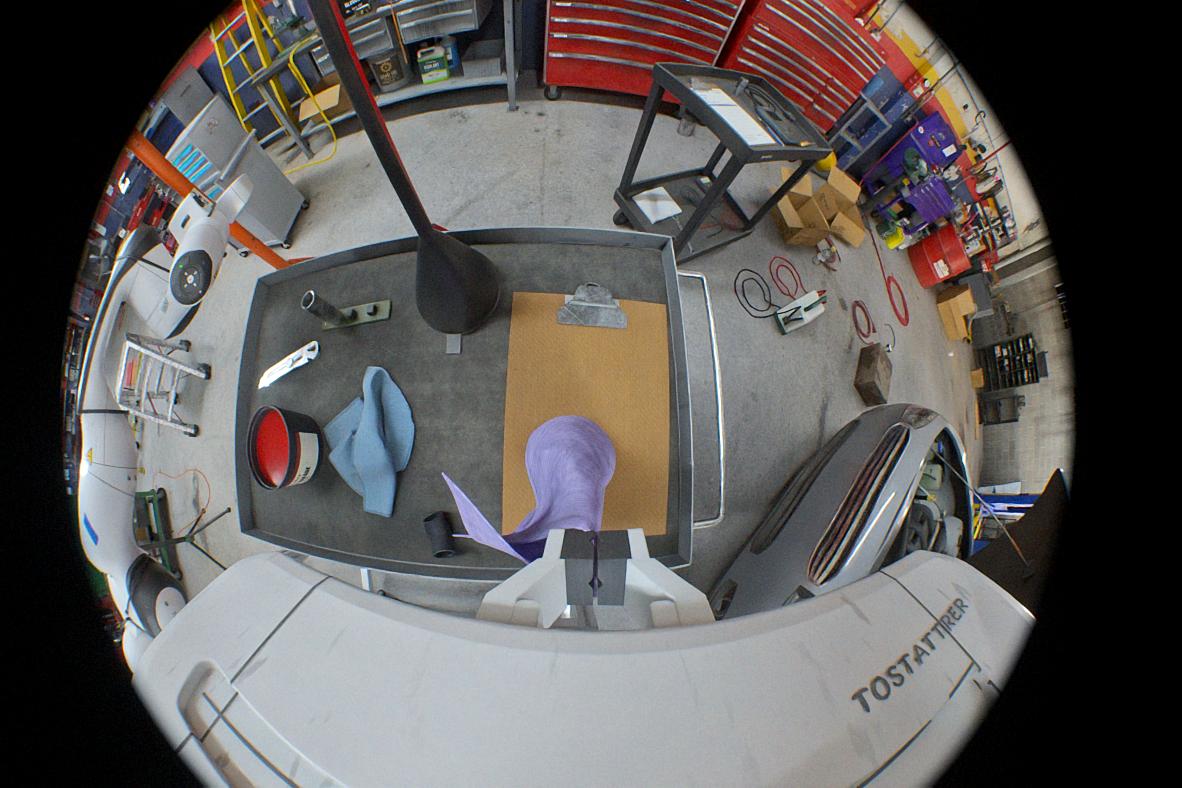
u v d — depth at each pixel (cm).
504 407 39.1
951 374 176.5
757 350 136.8
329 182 125.8
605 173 139.7
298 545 32.8
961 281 154.5
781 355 138.2
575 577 7.8
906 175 93.2
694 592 5.8
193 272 13.9
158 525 66.7
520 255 41.4
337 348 37.6
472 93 141.2
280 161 124.0
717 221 124.0
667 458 40.1
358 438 33.7
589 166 139.4
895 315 160.4
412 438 37.2
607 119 145.9
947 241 112.4
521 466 38.3
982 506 139.6
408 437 37.3
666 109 153.2
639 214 119.7
